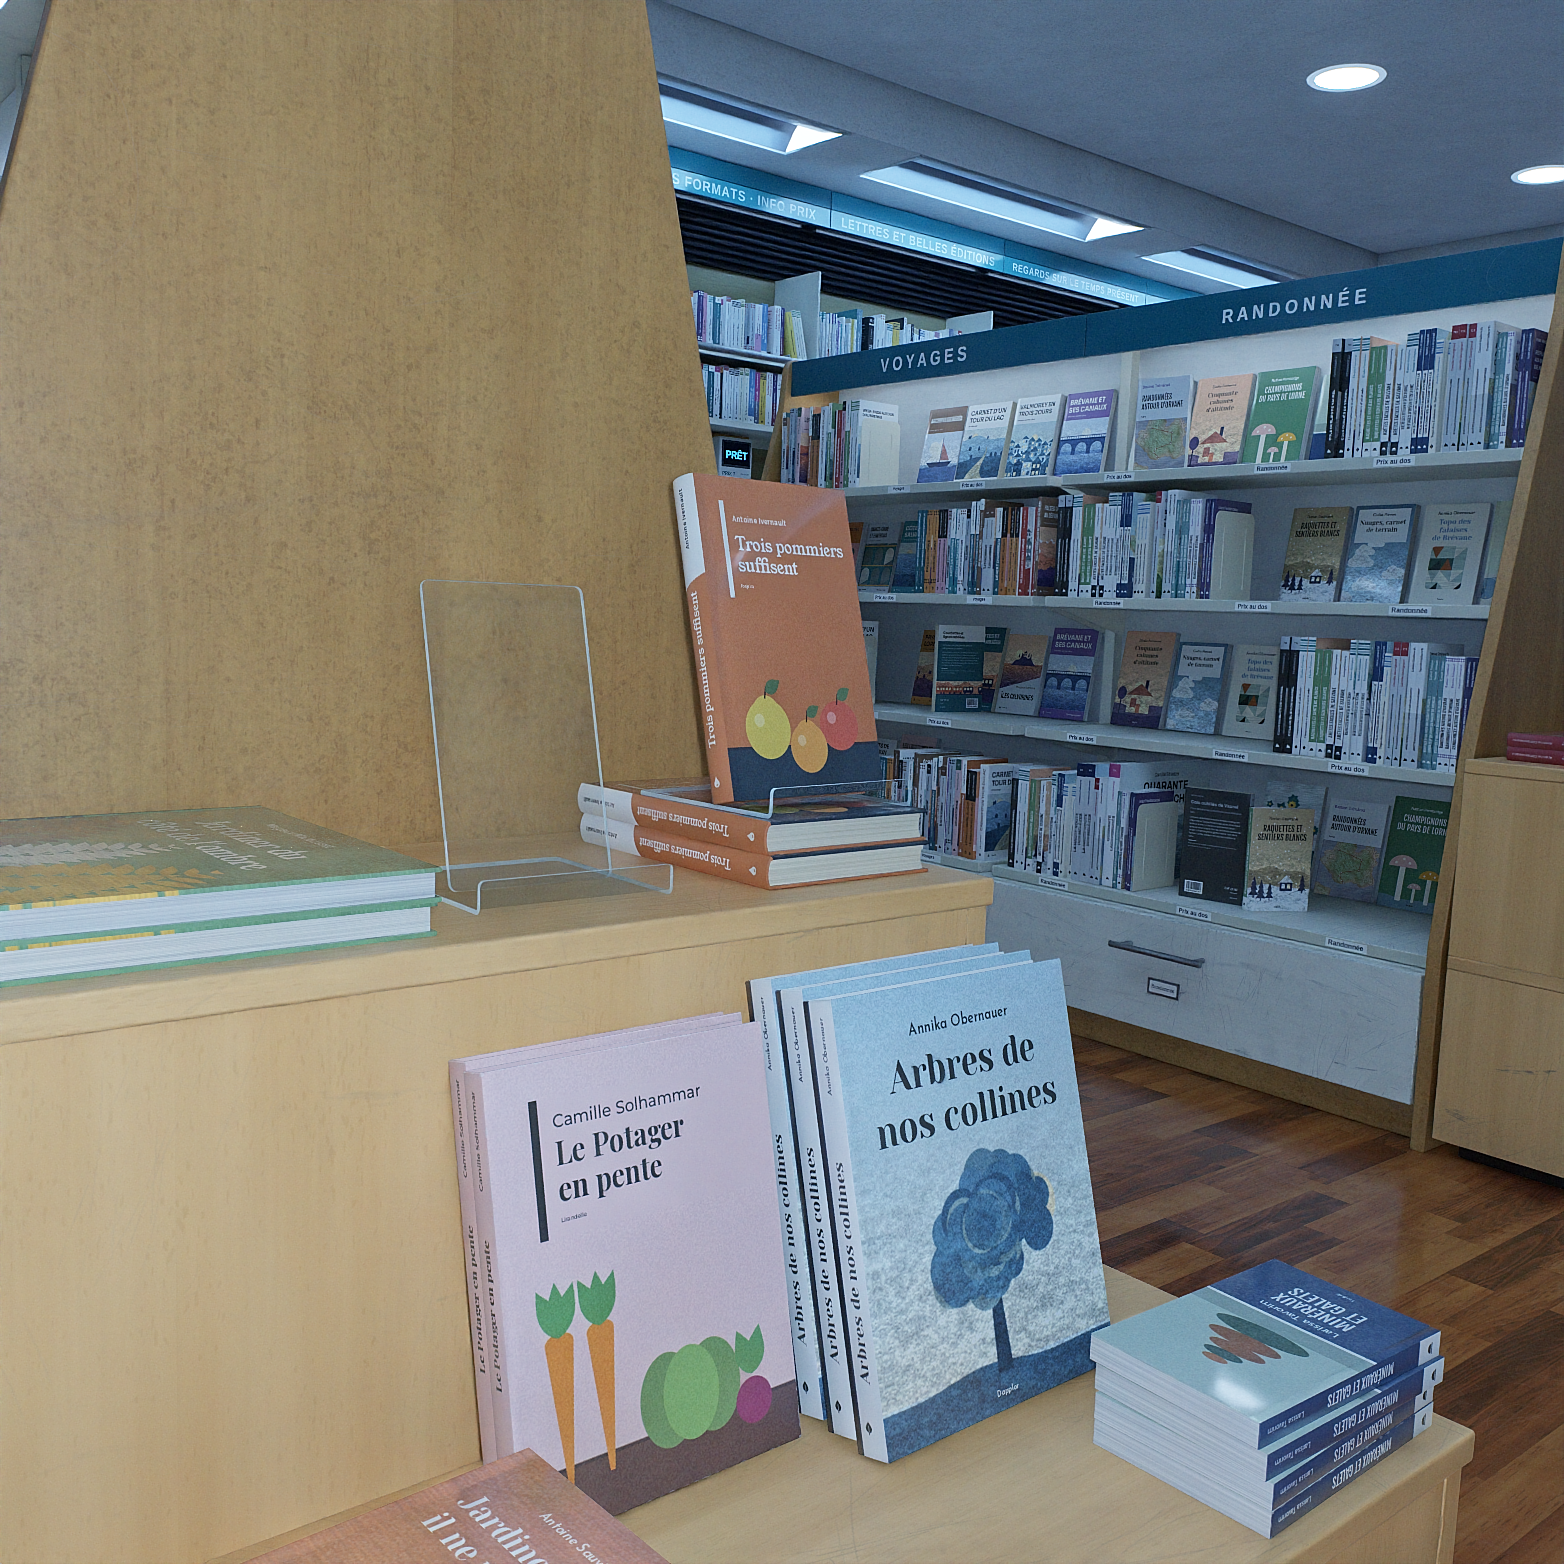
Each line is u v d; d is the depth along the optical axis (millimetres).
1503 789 2251
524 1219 793
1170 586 2906
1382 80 4468
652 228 1230
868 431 3630
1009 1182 958
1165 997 2745
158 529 1008
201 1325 749
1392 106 4685
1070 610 3178
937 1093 930
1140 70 4462
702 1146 870
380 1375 816
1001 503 3304
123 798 1012
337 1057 780
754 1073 899
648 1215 842
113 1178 713
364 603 1107
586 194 1187
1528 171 5267
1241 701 3045
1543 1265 1962
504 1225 786
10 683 960
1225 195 5720
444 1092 822
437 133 1103
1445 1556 942
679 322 1257
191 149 995
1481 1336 1757
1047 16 4089
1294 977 2538
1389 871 2799
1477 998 2295
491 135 1130
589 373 1207
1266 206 5848
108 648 996
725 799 1035
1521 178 5359
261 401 1042
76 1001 689
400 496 1115
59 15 936
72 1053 695
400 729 1136
